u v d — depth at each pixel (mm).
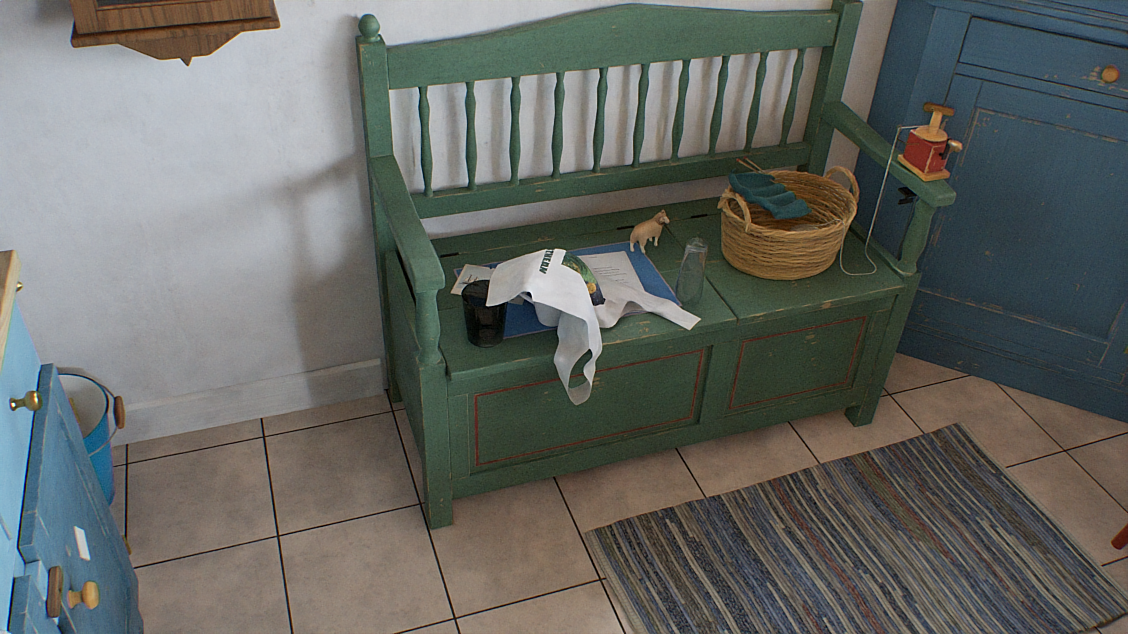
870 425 2269
